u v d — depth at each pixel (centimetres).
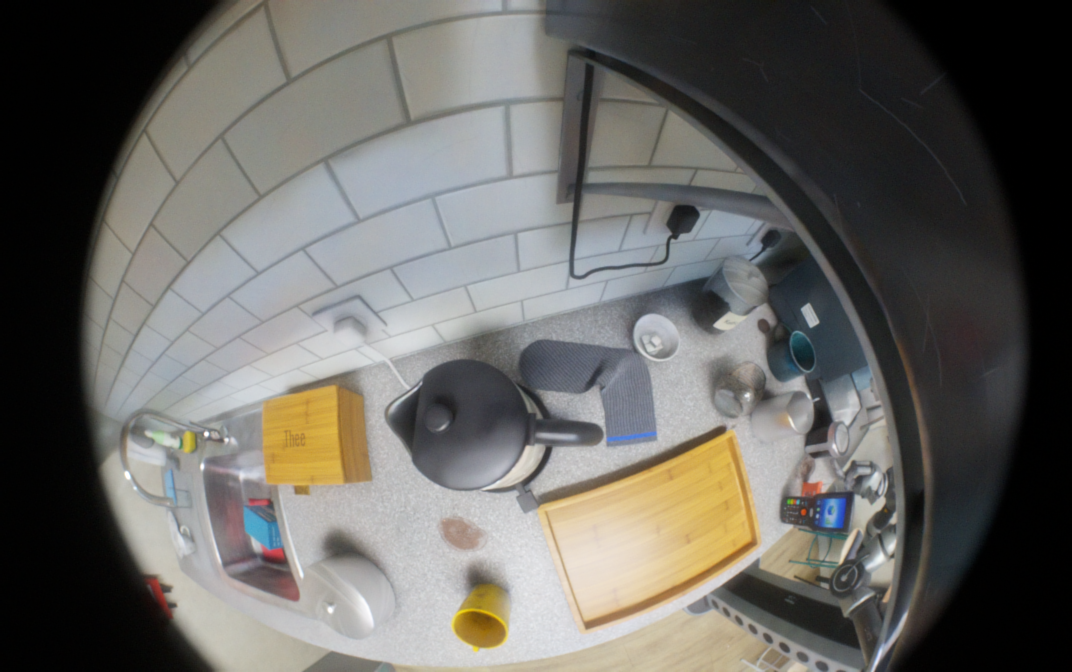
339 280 24.7
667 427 43.6
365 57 7.9
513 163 20.9
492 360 46.7
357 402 39.6
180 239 6.8
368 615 19.6
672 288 55.2
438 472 19.6
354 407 38.2
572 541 34.8
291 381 38.0
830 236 5.1
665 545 34.5
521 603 30.3
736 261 40.9
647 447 42.1
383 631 23.5
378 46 7.7
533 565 33.5
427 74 11.2
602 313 51.6
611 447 42.0
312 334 30.1
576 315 51.1
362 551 30.6
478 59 11.5
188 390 20.5
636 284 50.1
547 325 50.0
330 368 40.1
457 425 21.0
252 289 18.1
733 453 40.2
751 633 39.9
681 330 51.2
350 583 21.6
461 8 7.4
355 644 19.8
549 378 45.7
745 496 36.7
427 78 11.5
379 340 38.7
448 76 11.9
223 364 23.3
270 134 8.2
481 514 36.4
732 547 33.6
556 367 46.5
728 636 75.0
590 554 34.0
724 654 67.7
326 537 30.1
